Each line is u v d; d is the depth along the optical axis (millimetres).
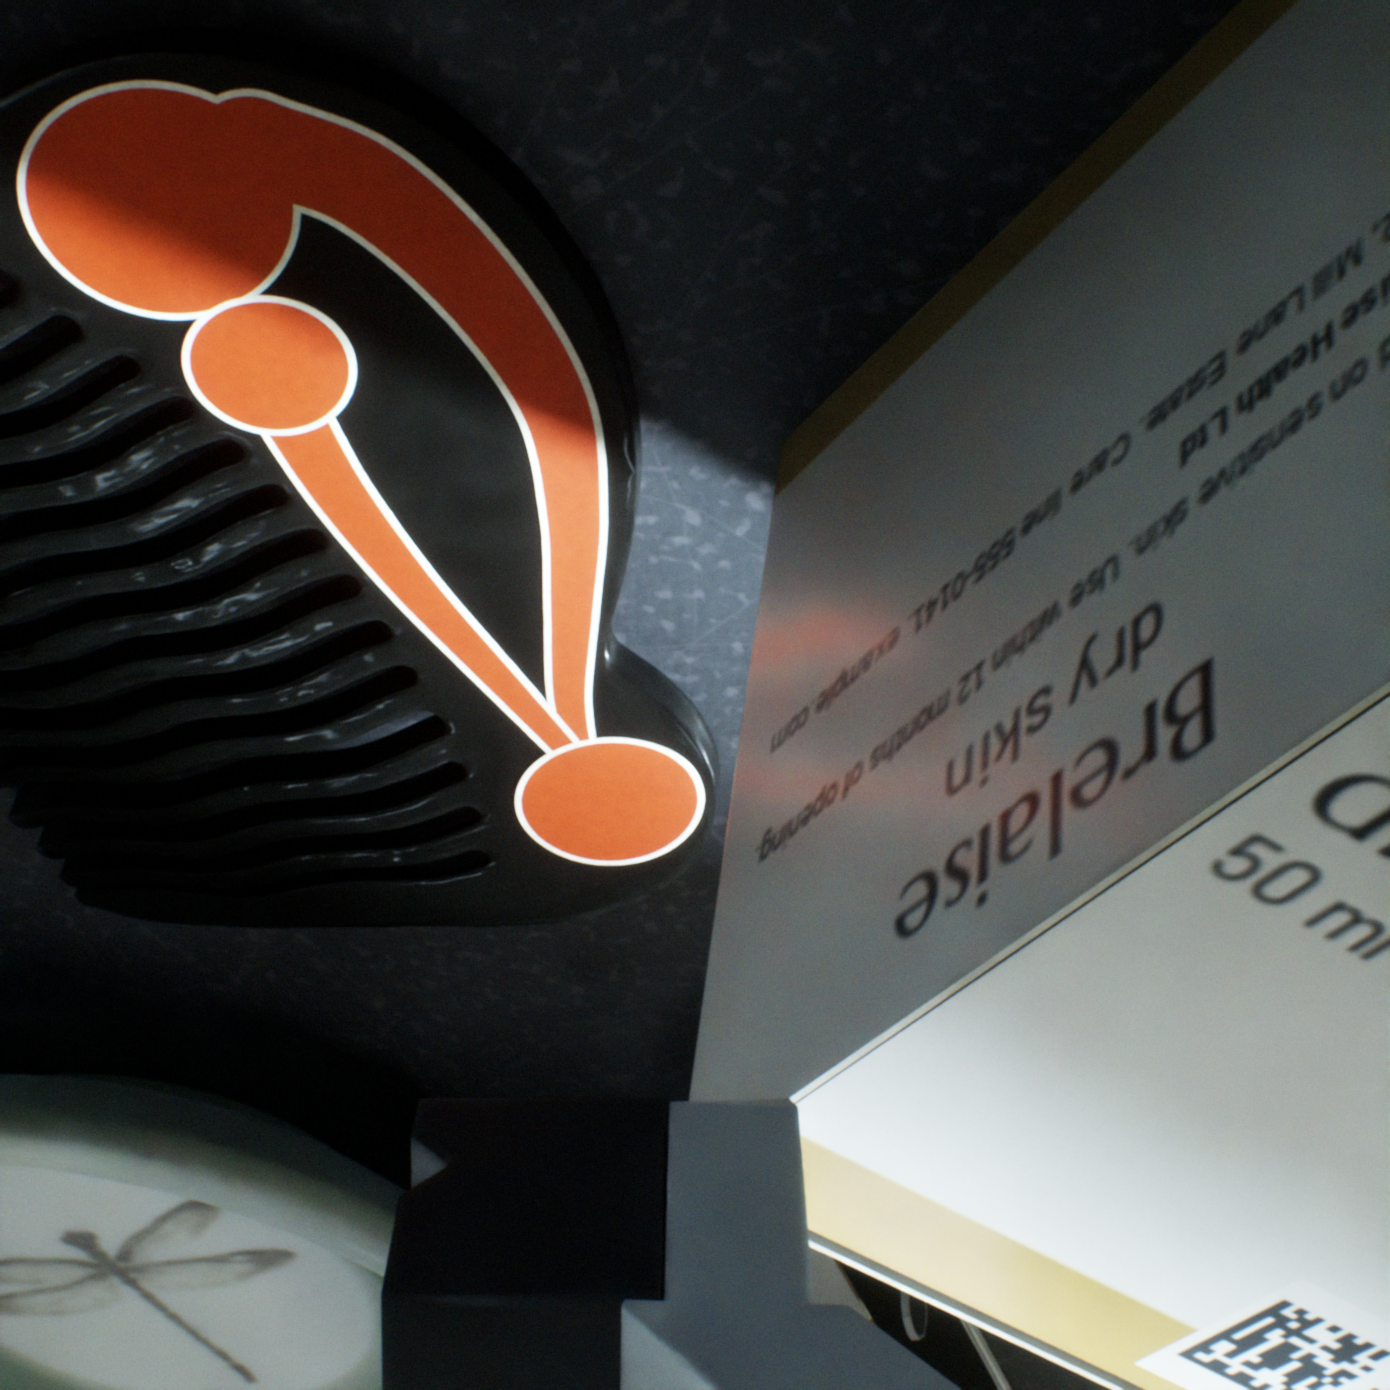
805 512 179
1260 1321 154
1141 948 130
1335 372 130
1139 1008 134
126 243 173
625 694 199
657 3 164
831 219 174
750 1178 99
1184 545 134
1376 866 124
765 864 158
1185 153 155
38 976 247
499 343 178
